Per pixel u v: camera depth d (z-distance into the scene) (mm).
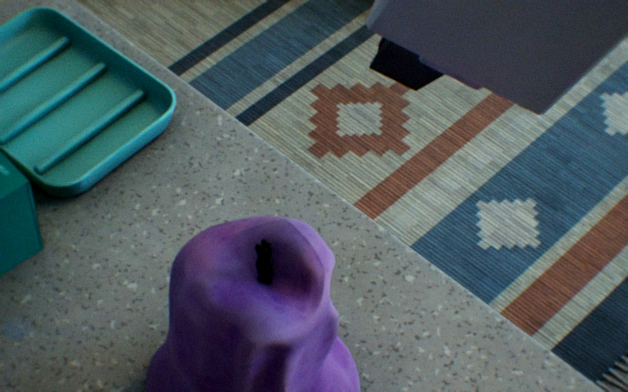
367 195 1901
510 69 389
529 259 1835
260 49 2078
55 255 684
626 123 1994
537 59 380
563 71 380
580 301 1793
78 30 766
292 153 1947
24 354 647
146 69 767
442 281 678
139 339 654
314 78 2040
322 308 544
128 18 2117
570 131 1982
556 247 1849
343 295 672
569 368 647
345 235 695
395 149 1954
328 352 576
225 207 705
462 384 641
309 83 2034
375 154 1948
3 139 721
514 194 1906
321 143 1960
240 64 2057
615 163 1945
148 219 700
